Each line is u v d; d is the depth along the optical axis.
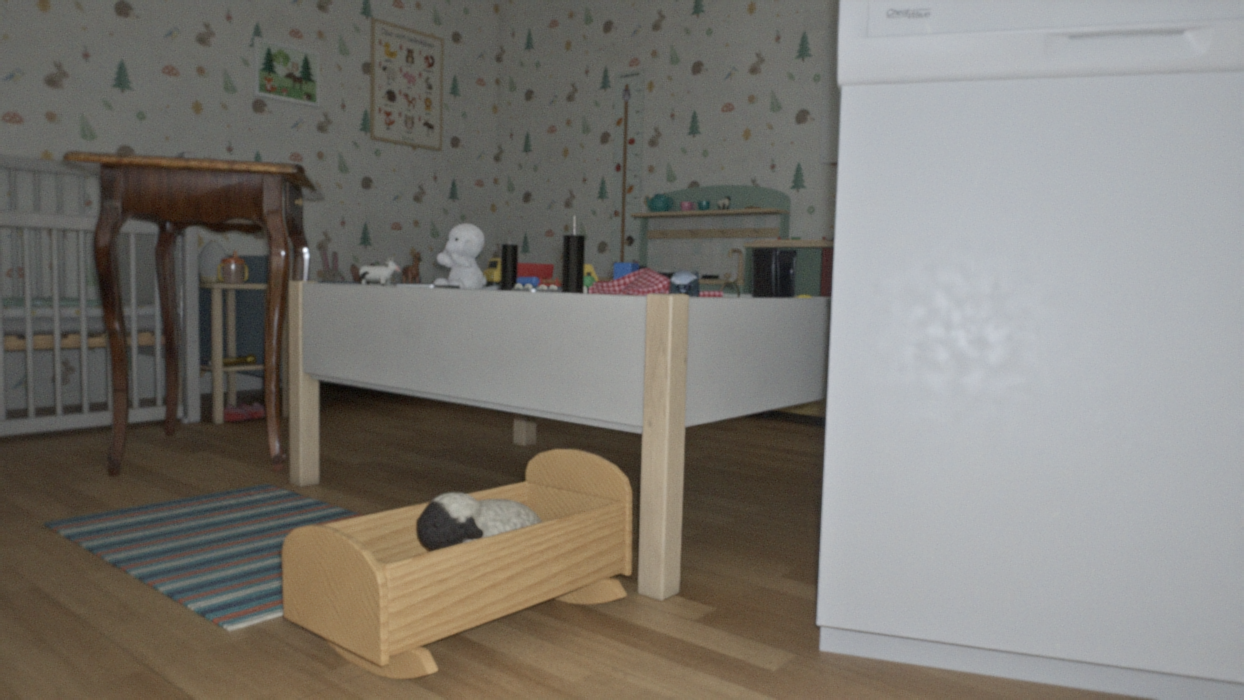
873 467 1.060
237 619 1.209
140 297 3.000
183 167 1.977
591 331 1.412
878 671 1.114
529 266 2.337
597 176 4.195
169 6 3.270
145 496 1.870
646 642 1.186
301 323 1.963
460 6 4.366
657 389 1.325
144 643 1.133
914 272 1.029
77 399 3.116
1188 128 0.932
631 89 4.037
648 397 1.337
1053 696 1.055
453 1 4.329
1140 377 0.963
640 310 1.346
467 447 2.520
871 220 1.039
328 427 2.784
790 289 1.954
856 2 0.997
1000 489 1.017
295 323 1.971
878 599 1.069
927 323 1.029
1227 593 0.952
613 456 2.450
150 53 3.230
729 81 3.702
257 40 3.536
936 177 1.014
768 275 1.925
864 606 1.075
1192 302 0.943
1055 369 0.990
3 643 1.118
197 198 2.036
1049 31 0.939
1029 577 1.014
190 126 3.366
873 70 1.012
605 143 4.153
